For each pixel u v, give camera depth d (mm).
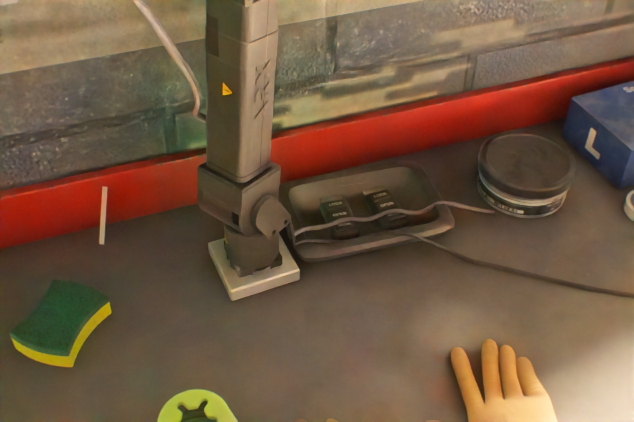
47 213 918
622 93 1073
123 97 874
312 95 968
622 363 819
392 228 946
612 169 1024
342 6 901
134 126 903
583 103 1054
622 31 1092
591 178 1041
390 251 935
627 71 1125
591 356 825
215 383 793
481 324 855
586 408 778
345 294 884
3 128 845
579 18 1047
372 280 900
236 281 871
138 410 768
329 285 893
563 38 1060
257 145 761
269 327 847
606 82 1124
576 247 945
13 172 884
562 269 918
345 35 928
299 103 968
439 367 812
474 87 1058
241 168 759
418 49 981
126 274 901
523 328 852
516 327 852
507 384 774
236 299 873
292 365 811
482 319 860
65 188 904
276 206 812
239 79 703
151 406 772
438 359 819
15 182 894
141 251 928
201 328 845
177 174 950
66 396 779
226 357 817
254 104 727
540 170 973
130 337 834
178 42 855
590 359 822
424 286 895
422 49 984
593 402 783
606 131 1016
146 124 907
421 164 1057
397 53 974
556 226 972
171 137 932
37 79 823
